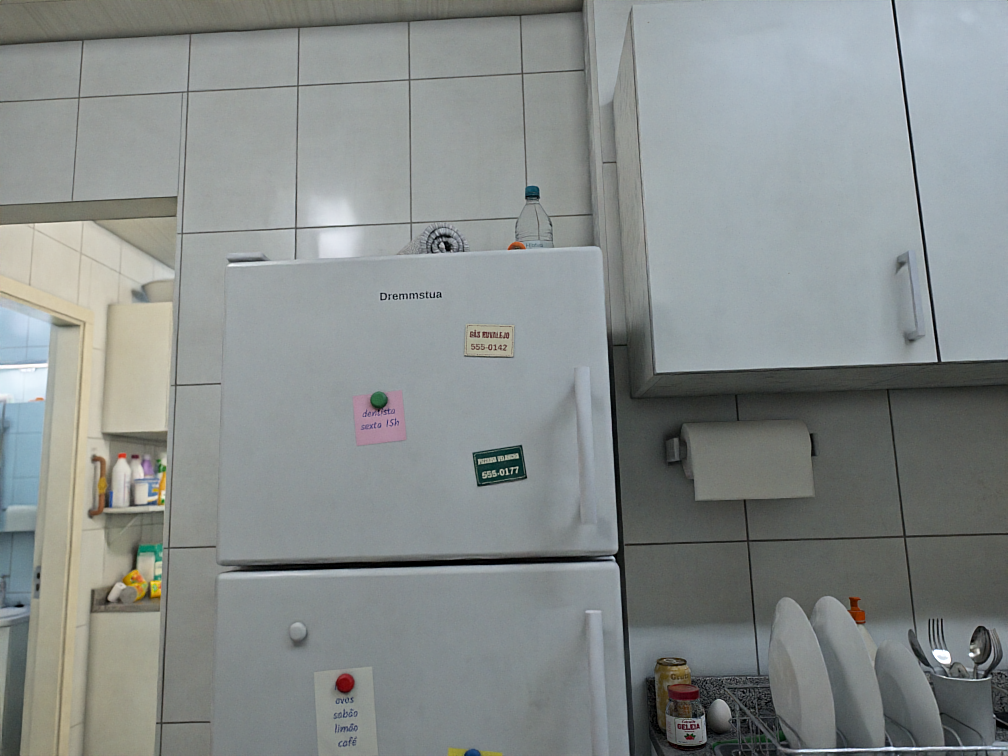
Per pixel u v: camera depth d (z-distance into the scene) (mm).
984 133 1210
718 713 1298
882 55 1240
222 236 1903
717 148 1227
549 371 1100
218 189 1925
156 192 1931
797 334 1171
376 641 1049
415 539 1069
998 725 1302
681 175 1222
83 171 1951
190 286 1886
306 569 1083
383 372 1111
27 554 3541
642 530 1445
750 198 1210
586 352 1102
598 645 977
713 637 1408
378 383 1109
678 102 1243
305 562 1075
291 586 1067
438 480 1081
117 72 1993
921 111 1221
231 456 1101
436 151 1914
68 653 3013
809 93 1235
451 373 1106
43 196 1945
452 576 1059
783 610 1068
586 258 1125
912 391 1465
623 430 1478
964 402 1457
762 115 1233
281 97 1960
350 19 1962
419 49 1963
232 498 1091
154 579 3484
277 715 1039
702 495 1333
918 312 1134
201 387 1842
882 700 1061
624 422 1481
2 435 3495
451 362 1109
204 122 1958
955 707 1093
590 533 1059
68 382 3159
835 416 1464
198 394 1840
